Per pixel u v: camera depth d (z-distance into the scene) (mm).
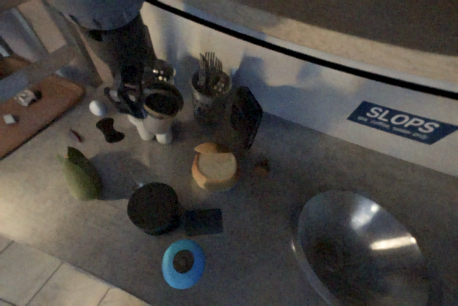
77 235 490
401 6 315
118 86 314
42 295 1213
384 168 658
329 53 298
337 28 282
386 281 554
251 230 526
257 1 302
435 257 541
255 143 665
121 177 567
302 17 290
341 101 608
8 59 958
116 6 231
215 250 495
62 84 938
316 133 708
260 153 647
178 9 348
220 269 477
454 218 596
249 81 674
